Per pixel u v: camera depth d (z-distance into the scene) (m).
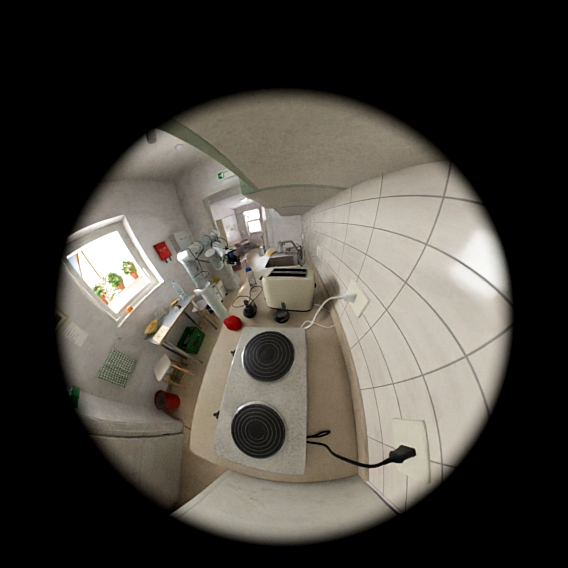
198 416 0.229
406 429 0.058
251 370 0.284
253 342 0.350
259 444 0.147
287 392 0.244
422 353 0.083
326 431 0.192
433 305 0.068
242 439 0.154
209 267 1.924
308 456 0.155
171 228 0.864
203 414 0.237
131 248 0.440
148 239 0.583
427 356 0.073
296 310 0.531
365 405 0.197
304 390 0.244
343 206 0.239
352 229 0.240
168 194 0.528
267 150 0.052
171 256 1.024
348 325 0.356
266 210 1.175
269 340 0.351
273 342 0.344
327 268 0.541
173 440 0.383
